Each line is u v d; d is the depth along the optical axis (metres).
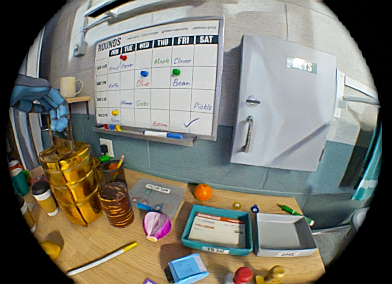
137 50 0.401
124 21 0.387
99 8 0.287
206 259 0.232
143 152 0.533
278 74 0.274
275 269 0.147
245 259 0.226
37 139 0.471
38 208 0.237
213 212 0.359
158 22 0.350
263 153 0.340
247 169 0.446
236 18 0.312
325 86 0.244
